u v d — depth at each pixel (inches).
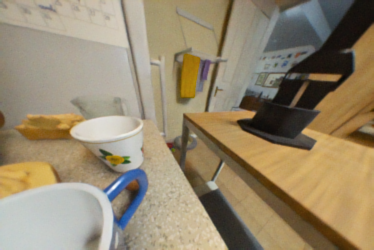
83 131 4.62
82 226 2.86
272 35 100.94
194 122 12.04
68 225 2.63
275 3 45.03
